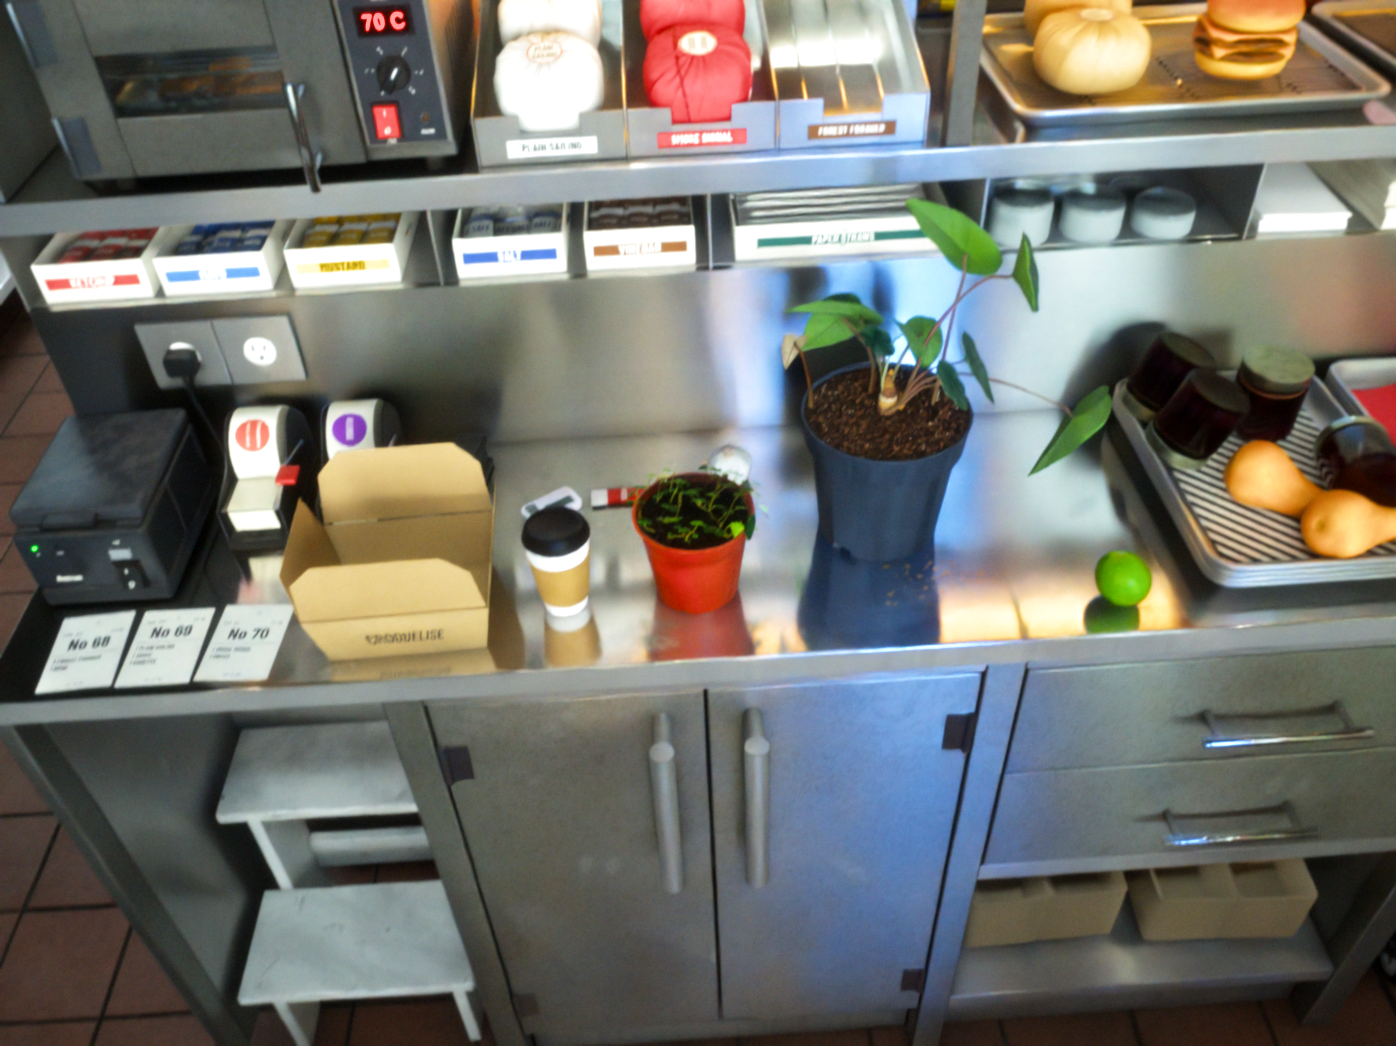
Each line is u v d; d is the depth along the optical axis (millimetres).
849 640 1125
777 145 1179
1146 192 1348
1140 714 1211
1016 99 1255
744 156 1173
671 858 1226
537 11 1193
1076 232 1264
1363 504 1105
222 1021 1587
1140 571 1110
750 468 1290
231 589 1212
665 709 1168
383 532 1195
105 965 1880
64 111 1110
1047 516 1248
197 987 1516
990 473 1307
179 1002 1827
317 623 1083
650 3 1206
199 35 1070
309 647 1146
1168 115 1193
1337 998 1671
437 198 1180
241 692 1112
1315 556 1152
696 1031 1737
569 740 1193
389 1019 1795
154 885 1415
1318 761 1282
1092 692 1183
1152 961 1639
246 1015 1672
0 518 2751
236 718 1693
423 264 1284
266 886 1782
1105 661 1152
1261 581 1128
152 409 1333
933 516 1186
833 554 1217
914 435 1121
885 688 1163
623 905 1409
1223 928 1609
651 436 1383
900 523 1163
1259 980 1629
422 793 1238
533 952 1474
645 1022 1615
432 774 1217
